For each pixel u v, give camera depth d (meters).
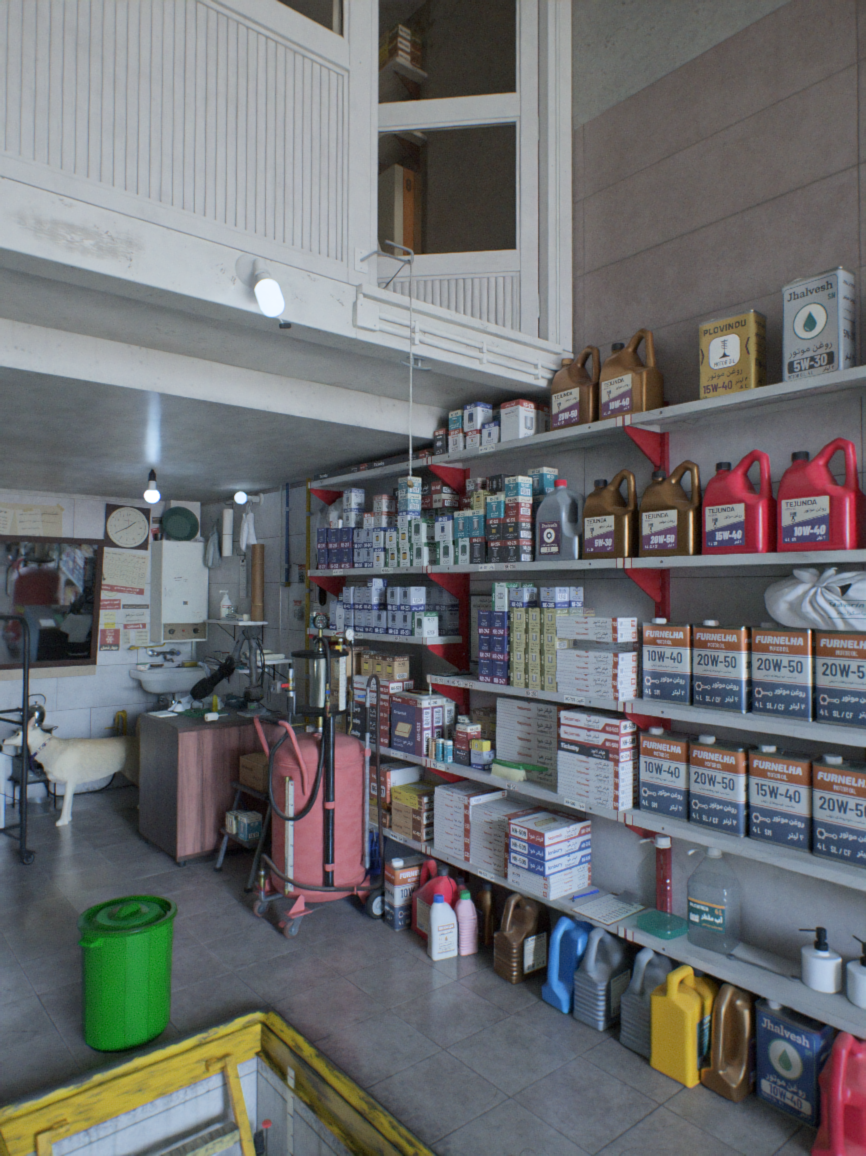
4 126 1.730
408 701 3.359
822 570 2.223
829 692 2.065
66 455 3.720
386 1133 1.926
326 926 3.161
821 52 2.253
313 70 2.249
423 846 3.251
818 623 2.047
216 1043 2.343
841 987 2.077
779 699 2.171
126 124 1.900
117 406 2.722
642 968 2.312
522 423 2.879
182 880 3.657
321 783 3.106
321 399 2.925
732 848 2.178
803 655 2.122
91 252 1.821
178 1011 2.520
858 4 2.176
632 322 2.753
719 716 2.216
